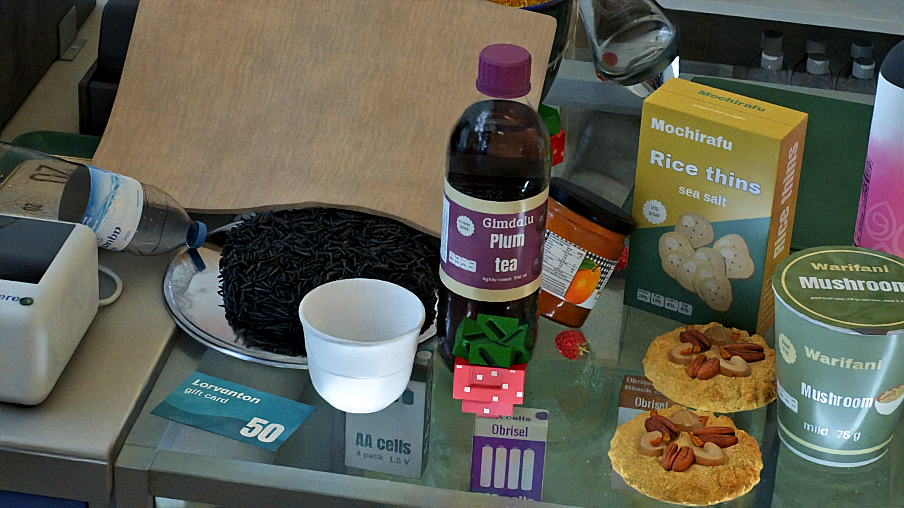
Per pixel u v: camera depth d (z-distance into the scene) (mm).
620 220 1468
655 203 1495
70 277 1409
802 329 1342
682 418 1392
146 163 1622
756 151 1442
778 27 3616
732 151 1450
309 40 1659
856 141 1766
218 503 1372
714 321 1510
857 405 1357
